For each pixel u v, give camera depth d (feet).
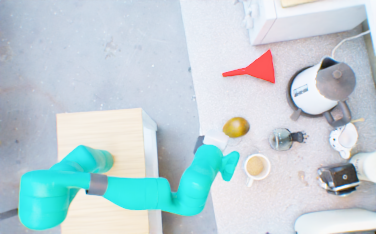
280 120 4.279
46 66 7.352
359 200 4.201
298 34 4.144
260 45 4.360
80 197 4.707
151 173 6.687
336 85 3.576
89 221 4.680
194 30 4.371
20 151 7.195
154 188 2.610
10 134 7.224
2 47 7.380
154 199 2.598
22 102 7.283
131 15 7.459
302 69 4.268
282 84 4.318
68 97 7.298
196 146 3.374
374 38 2.826
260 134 4.263
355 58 4.352
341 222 3.588
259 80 4.321
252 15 3.699
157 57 7.383
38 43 7.394
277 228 4.167
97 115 4.804
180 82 7.340
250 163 4.212
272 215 4.180
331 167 3.881
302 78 3.946
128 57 7.380
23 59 7.362
